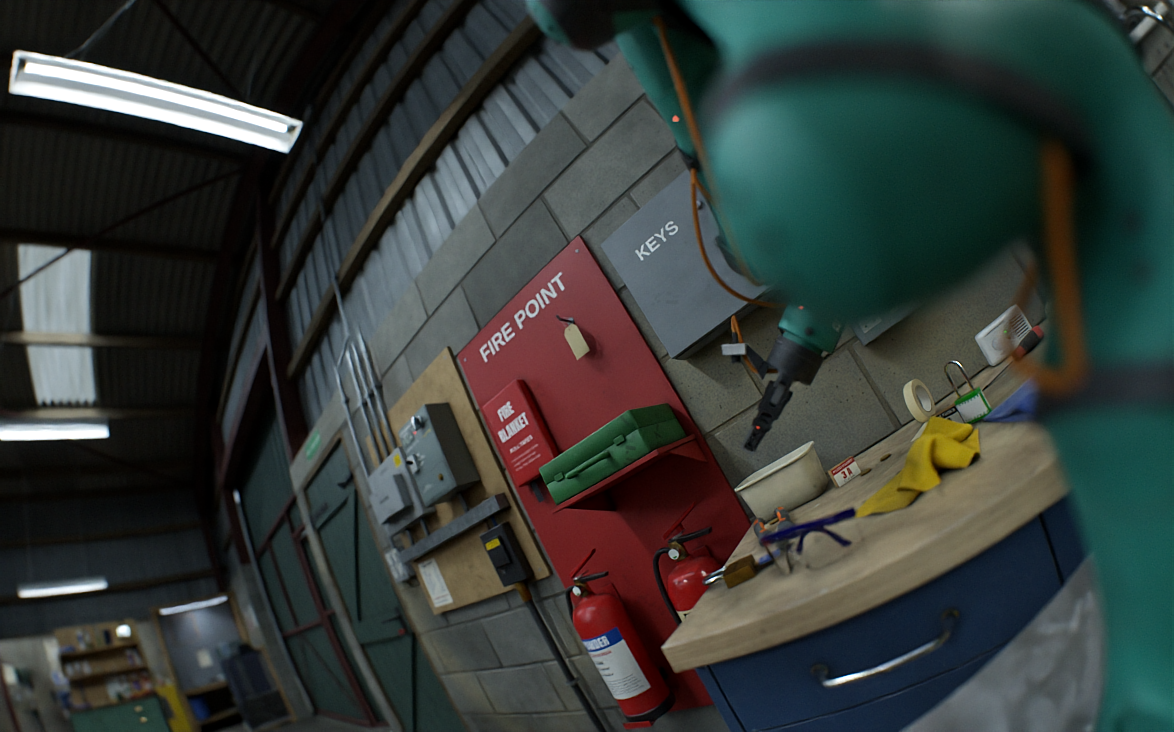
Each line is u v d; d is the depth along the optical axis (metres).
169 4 1.746
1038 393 0.113
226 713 3.736
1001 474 0.288
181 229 3.609
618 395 1.149
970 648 0.275
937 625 0.303
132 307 3.608
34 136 1.569
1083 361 0.078
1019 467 0.269
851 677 0.315
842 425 0.848
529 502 1.316
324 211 2.732
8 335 2.149
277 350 2.995
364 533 2.025
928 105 0.076
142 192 2.965
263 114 1.539
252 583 4.286
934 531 0.301
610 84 1.194
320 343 2.718
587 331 1.207
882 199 0.087
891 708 0.312
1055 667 0.129
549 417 1.276
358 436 1.979
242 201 3.654
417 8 2.278
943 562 0.284
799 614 0.357
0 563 2.118
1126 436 0.063
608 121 1.197
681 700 1.000
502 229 1.428
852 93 0.085
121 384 3.997
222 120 1.406
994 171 0.076
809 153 0.093
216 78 2.710
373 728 2.773
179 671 3.818
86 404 3.600
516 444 1.295
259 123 1.542
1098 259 0.085
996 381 0.538
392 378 1.789
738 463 0.981
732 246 0.147
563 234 1.284
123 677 2.265
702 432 1.035
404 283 2.100
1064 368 0.095
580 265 1.224
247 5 2.221
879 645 0.336
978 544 0.266
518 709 1.378
